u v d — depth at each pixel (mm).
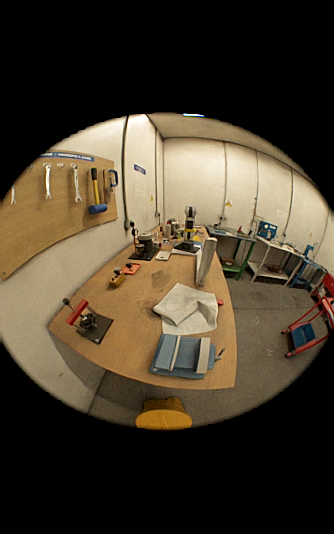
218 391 430
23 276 191
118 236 800
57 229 307
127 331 330
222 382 155
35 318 223
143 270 639
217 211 1639
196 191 1486
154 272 622
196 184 1394
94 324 291
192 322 361
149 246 785
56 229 302
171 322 358
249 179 1007
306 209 719
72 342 251
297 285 1528
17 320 130
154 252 816
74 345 243
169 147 911
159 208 1622
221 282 542
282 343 659
